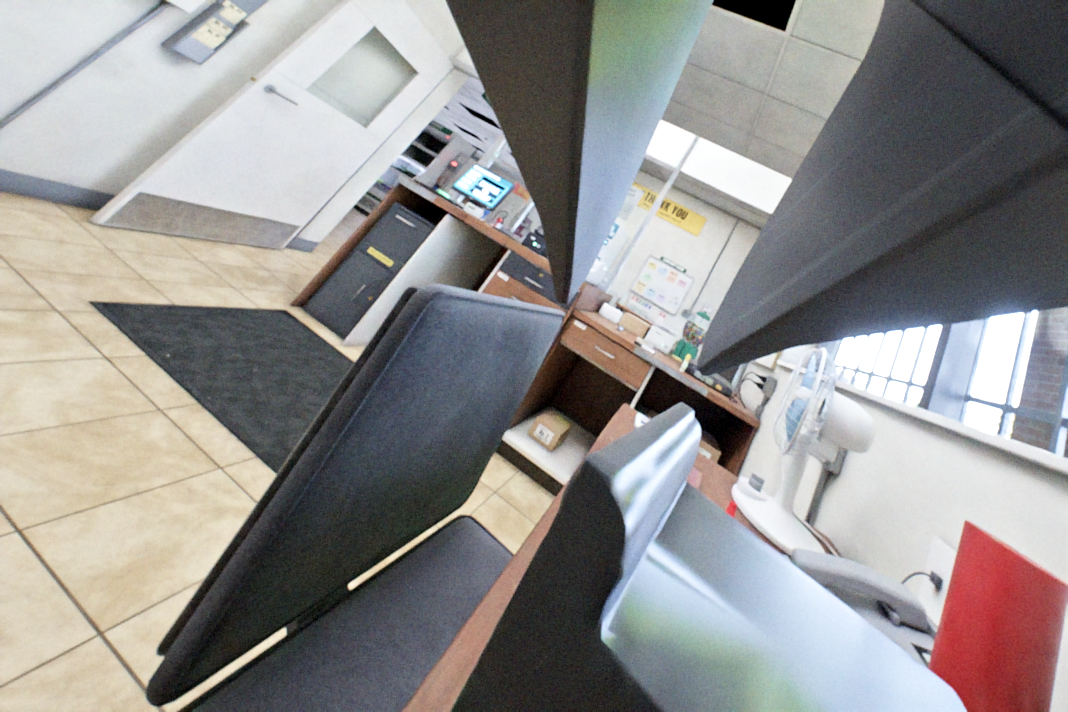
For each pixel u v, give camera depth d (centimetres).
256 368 133.1
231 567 32.3
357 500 40.4
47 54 143.9
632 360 174.2
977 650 30.8
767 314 5.5
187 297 149.8
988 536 34.0
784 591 10.1
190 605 32.8
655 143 266.7
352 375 39.5
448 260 219.3
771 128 313.1
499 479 149.6
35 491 71.5
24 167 150.9
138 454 87.1
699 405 225.1
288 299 192.1
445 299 43.1
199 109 187.7
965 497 57.5
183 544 76.1
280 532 34.0
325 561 39.5
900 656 10.1
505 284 185.8
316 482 35.5
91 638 59.0
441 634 46.4
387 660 41.0
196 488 87.1
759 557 11.2
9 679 51.9
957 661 31.3
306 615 45.7
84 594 62.8
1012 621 30.5
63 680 54.2
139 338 117.7
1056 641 29.7
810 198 6.3
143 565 70.0
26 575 61.3
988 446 58.1
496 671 6.1
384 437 40.8
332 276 196.2
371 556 46.4
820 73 235.0
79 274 129.7
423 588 50.4
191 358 121.4
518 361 64.3
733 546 11.0
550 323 72.0
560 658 6.0
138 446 88.7
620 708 5.6
